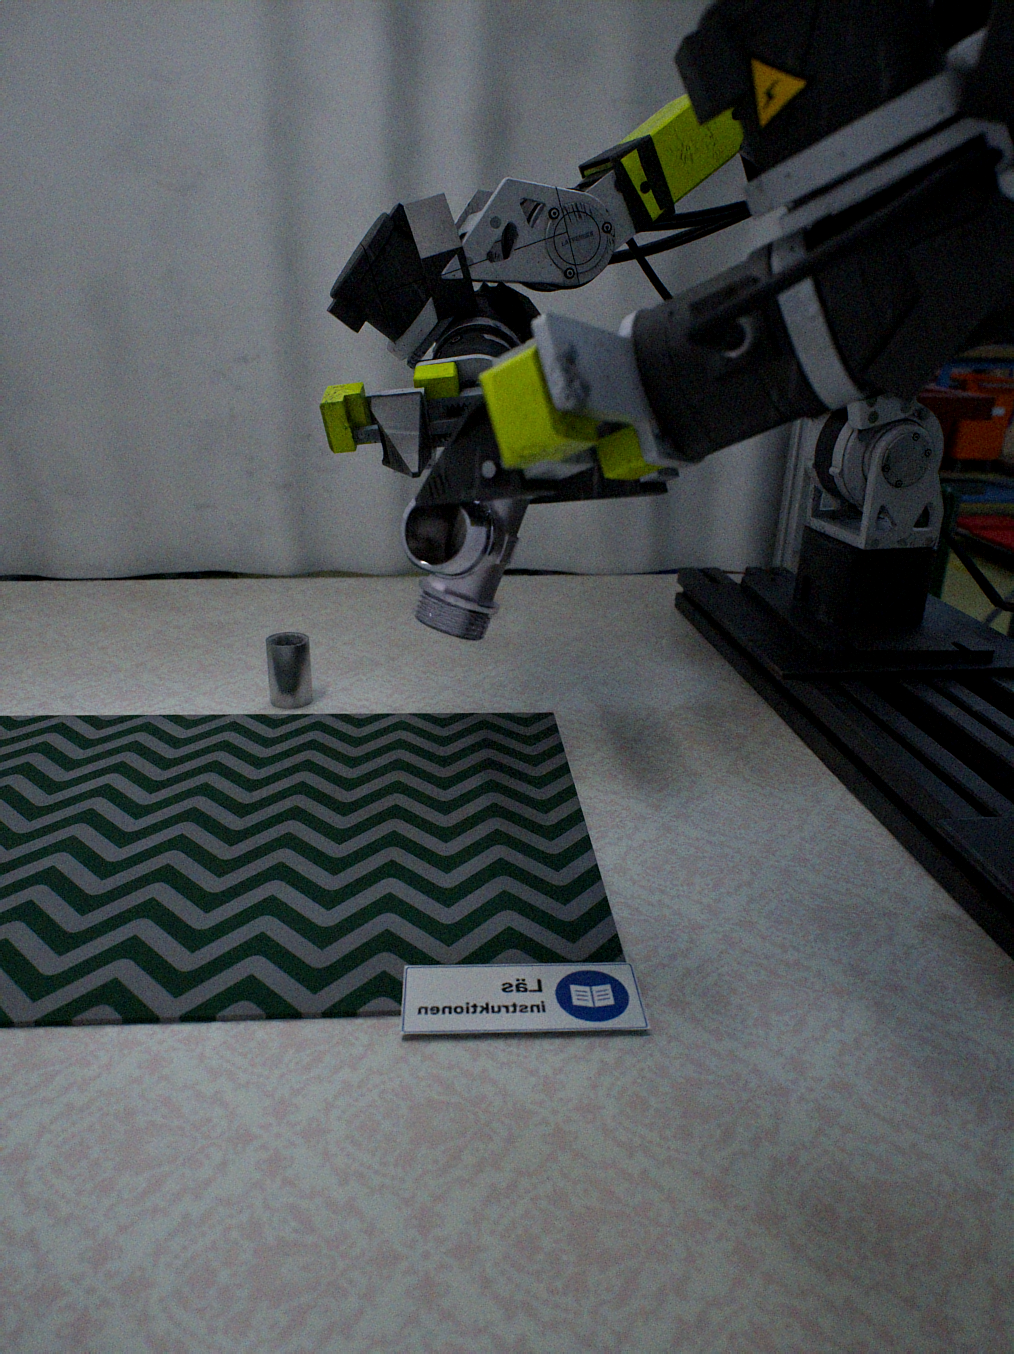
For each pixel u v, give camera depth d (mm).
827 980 404
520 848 488
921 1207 303
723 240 895
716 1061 359
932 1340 264
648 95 827
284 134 808
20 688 670
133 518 917
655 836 509
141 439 895
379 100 799
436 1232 291
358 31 782
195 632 789
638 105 828
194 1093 338
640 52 813
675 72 824
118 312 848
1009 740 550
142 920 424
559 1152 319
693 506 992
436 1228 292
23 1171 307
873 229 230
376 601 881
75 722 614
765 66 248
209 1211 295
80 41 766
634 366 303
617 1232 292
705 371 293
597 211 524
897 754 520
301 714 635
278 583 926
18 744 582
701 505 994
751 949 422
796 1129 331
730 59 253
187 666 718
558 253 526
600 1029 368
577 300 892
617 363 293
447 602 381
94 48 771
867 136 240
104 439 881
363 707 656
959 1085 351
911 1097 345
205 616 828
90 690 670
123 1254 281
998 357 4254
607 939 421
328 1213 296
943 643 649
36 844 479
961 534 4241
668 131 524
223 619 821
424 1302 270
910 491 645
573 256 529
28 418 866
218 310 860
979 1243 292
